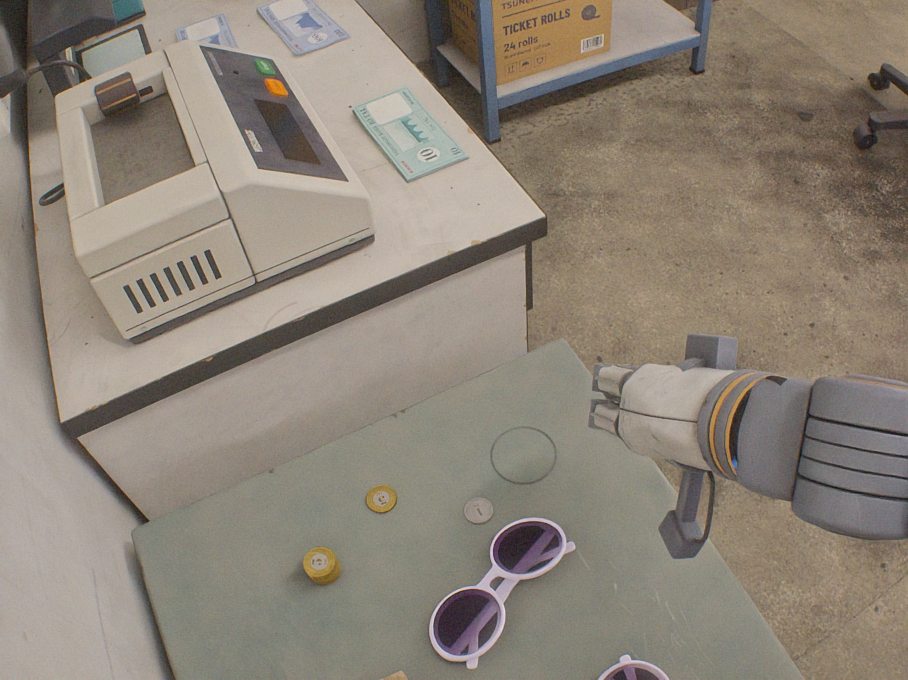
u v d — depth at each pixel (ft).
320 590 2.119
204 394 2.259
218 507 2.295
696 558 2.085
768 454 1.164
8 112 2.389
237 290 2.193
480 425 2.401
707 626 1.965
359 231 2.246
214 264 2.085
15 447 1.717
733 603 1.995
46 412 2.080
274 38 3.141
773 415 1.165
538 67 6.336
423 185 2.483
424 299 2.408
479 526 2.203
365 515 2.249
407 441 2.387
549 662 1.951
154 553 2.213
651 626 1.983
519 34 5.996
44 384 2.166
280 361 2.310
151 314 2.102
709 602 2.005
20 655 1.238
